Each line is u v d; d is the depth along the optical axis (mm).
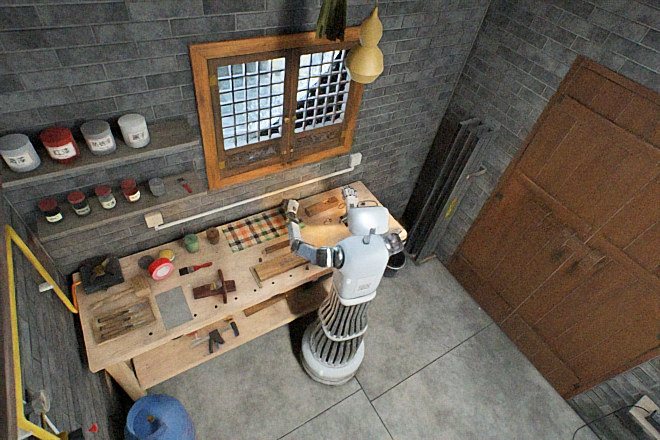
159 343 1982
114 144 1643
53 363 1541
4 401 519
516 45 2356
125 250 2280
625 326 2326
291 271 2351
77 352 1914
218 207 2442
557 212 2437
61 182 1772
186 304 2109
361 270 1839
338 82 2215
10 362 561
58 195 1809
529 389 2901
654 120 1876
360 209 1729
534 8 2198
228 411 2533
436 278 3510
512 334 3131
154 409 1974
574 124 2203
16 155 1440
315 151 2518
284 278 2310
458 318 3249
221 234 2475
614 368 2472
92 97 1583
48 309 1721
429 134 3139
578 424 2771
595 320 2465
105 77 1555
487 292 3202
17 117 1493
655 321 2158
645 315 2193
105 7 1391
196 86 1764
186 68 1706
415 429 2605
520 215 2710
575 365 2701
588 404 2715
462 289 3462
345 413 2619
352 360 2614
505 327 3175
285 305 2854
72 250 2076
